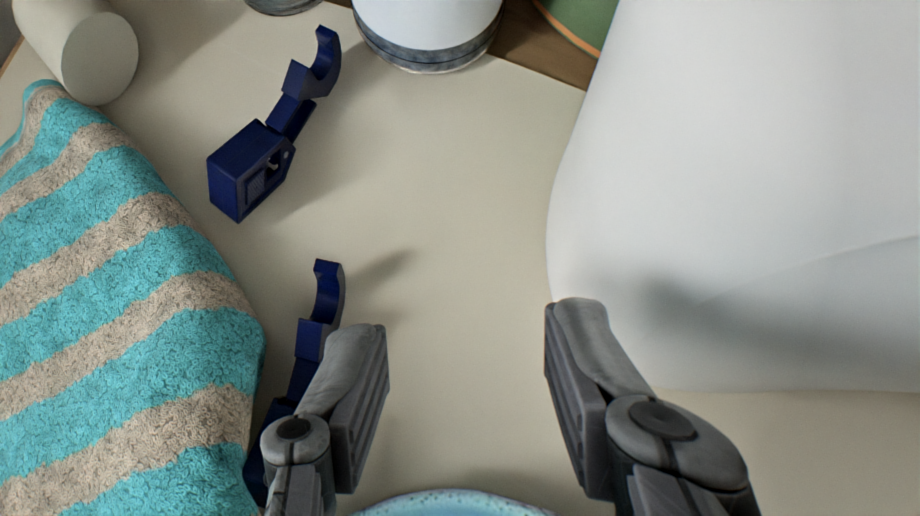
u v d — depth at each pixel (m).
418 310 0.195
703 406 0.142
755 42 0.069
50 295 0.228
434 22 0.205
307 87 0.234
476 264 0.193
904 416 0.135
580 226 0.130
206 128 0.270
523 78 0.215
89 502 0.162
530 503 0.148
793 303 0.083
